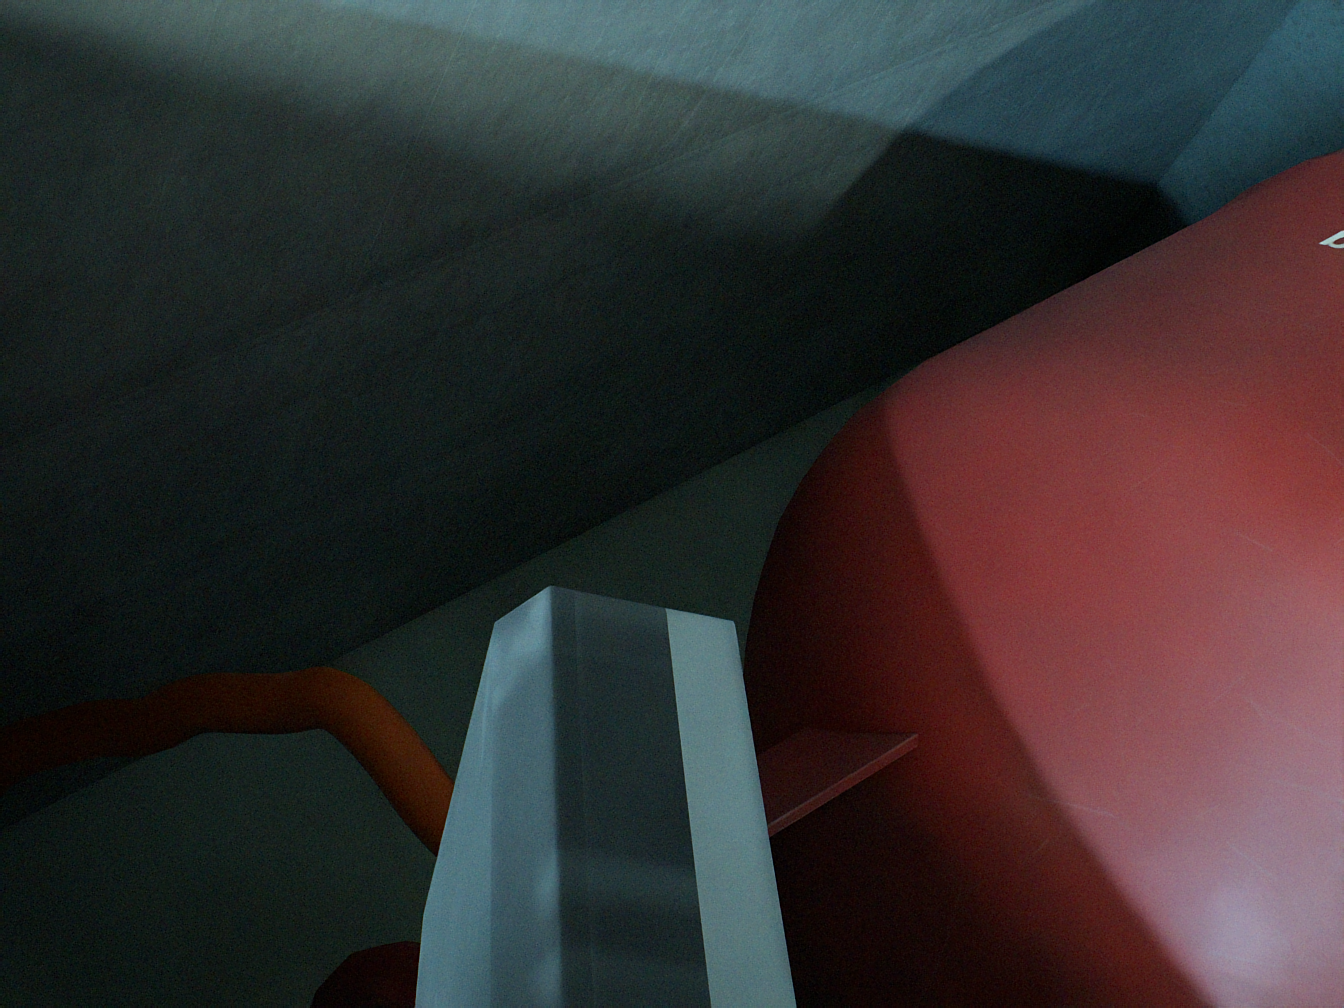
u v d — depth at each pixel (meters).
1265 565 0.605
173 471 0.760
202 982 0.919
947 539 0.654
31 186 0.580
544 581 1.057
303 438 0.803
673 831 0.101
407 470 0.884
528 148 0.736
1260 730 0.597
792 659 0.689
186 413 0.733
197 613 0.867
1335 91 1.094
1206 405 0.631
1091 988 0.612
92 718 0.719
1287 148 1.124
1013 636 0.628
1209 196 1.168
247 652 0.930
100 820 0.936
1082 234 1.176
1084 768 0.608
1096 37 0.965
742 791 0.105
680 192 0.835
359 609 0.971
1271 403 0.629
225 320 0.701
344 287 0.733
